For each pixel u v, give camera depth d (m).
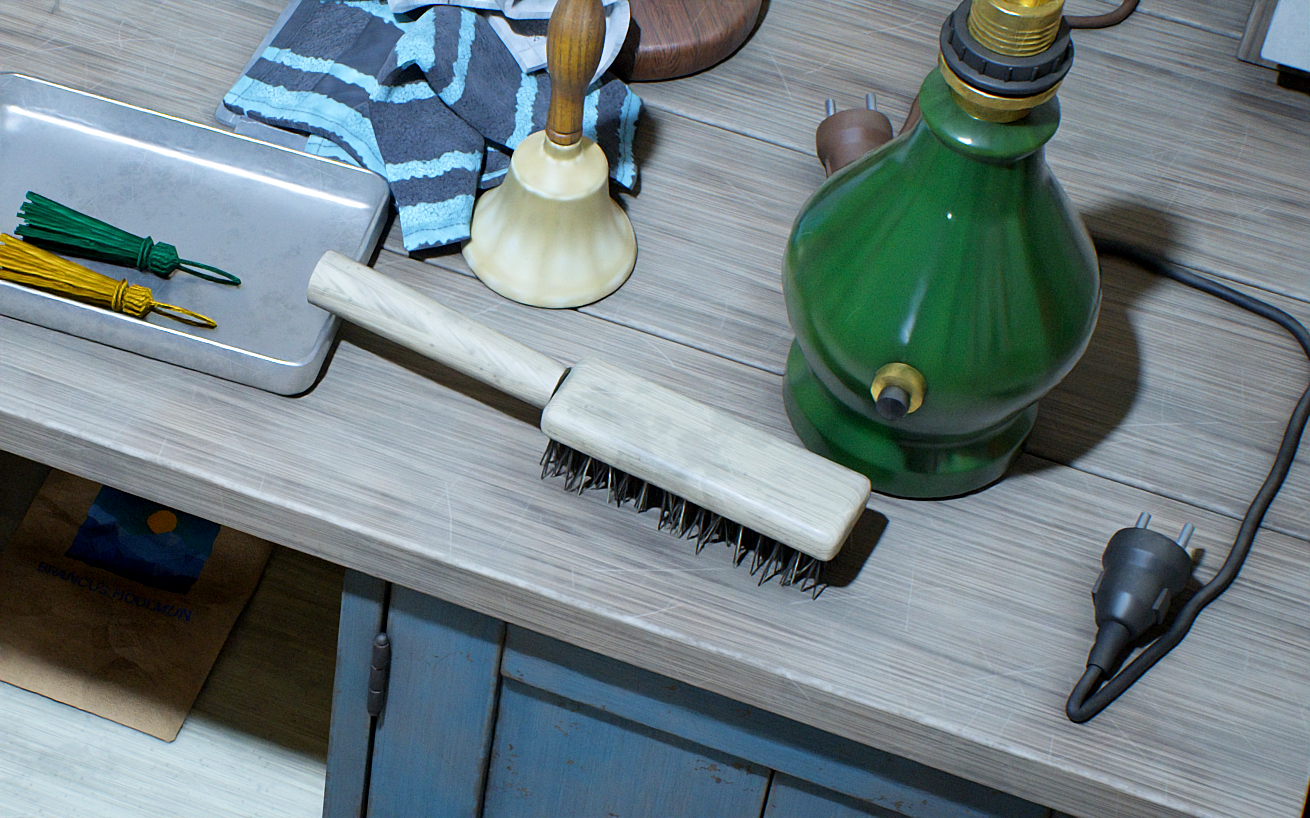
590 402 1.471
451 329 1.488
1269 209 1.632
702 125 1.649
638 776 1.563
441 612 1.520
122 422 1.507
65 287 1.536
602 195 1.551
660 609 1.456
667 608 1.457
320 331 1.517
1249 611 1.473
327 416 1.516
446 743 1.588
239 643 1.925
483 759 1.587
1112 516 1.503
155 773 1.864
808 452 1.460
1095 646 1.440
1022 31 1.345
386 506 1.485
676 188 1.621
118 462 1.505
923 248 1.412
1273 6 1.666
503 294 1.567
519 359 1.480
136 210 1.588
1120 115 1.668
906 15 1.708
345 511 1.481
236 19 1.680
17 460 2.003
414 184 1.575
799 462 1.455
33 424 1.509
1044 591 1.474
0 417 1.514
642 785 1.566
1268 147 1.659
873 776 1.488
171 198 1.594
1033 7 1.343
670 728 1.518
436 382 1.533
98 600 1.927
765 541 1.468
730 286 1.581
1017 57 1.355
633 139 1.633
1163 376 1.559
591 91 1.636
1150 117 1.669
